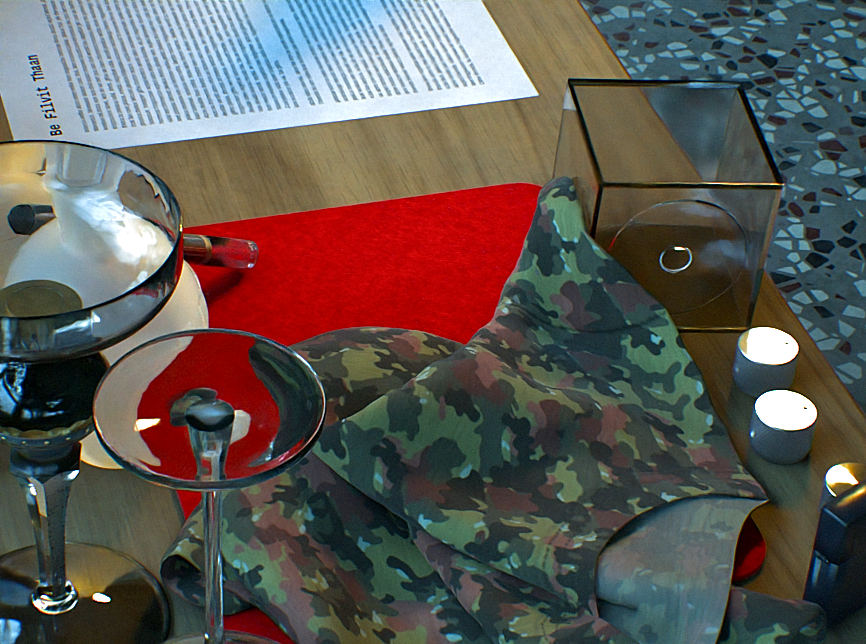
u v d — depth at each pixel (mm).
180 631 812
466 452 846
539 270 934
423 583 829
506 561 816
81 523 853
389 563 832
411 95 1096
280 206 1019
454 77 1111
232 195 1024
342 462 832
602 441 870
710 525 844
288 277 974
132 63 1106
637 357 923
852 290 2323
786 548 861
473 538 821
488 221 1013
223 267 977
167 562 818
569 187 939
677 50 2676
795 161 2504
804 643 795
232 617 815
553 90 1106
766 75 2641
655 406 902
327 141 1062
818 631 794
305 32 1137
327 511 829
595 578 807
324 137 1065
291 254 987
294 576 799
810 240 2389
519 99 1098
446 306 963
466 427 847
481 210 1020
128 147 1050
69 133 1056
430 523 825
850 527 796
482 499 841
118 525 853
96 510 859
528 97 1100
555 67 1123
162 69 1103
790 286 2324
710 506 854
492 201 1026
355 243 996
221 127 1066
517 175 1048
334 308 959
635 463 869
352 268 981
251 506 824
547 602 813
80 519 855
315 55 1120
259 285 969
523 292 930
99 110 1073
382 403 834
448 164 1052
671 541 835
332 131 1069
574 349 920
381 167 1047
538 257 934
